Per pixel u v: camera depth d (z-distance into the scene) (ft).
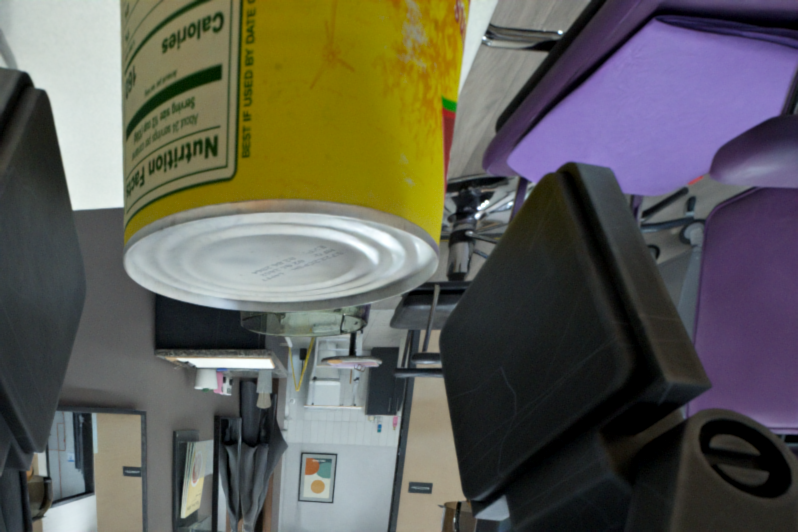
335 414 20.288
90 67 0.602
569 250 0.185
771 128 1.403
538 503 0.197
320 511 21.452
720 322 2.861
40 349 0.207
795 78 1.438
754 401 2.718
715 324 2.897
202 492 6.643
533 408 0.196
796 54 1.773
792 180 1.508
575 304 0.179
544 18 3.491
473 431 0.239
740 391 2.787
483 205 6.182
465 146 5.109
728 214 2.769
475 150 5.178
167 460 5.025
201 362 4.682
